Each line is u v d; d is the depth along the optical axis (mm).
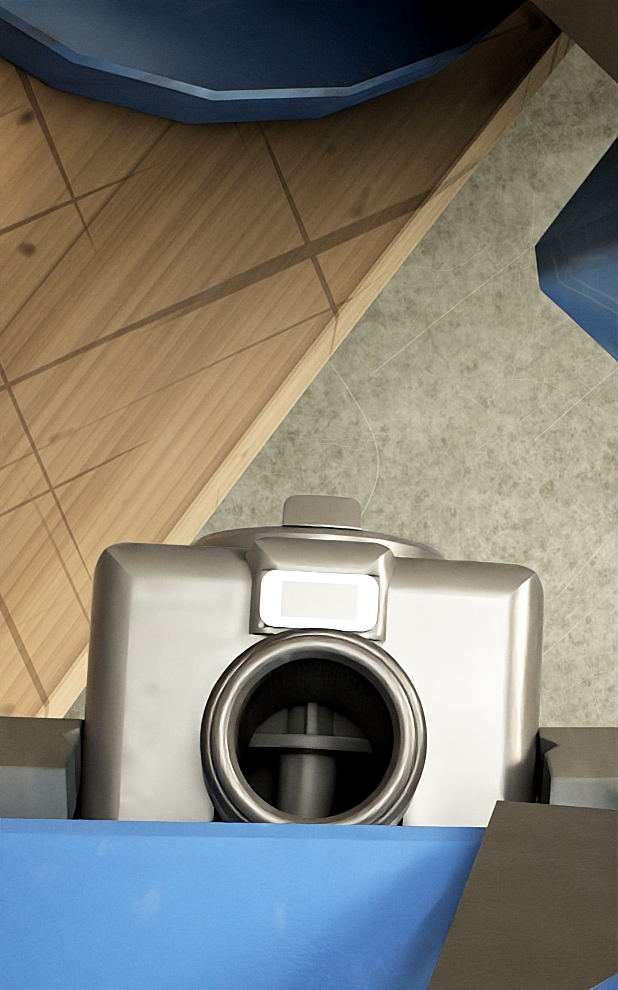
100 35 291
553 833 147
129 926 135
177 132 315
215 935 135
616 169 297
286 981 129
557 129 1304
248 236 322
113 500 315
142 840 148
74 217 309
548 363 1313
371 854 148
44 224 307
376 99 330
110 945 132
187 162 316
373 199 331
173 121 315
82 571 314
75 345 311
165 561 196
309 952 133
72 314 310
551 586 1324
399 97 331
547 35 342
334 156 327
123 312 314
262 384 325
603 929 118
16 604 310
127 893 140
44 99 306
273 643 176
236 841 149
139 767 194
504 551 1308
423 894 142
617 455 1339
